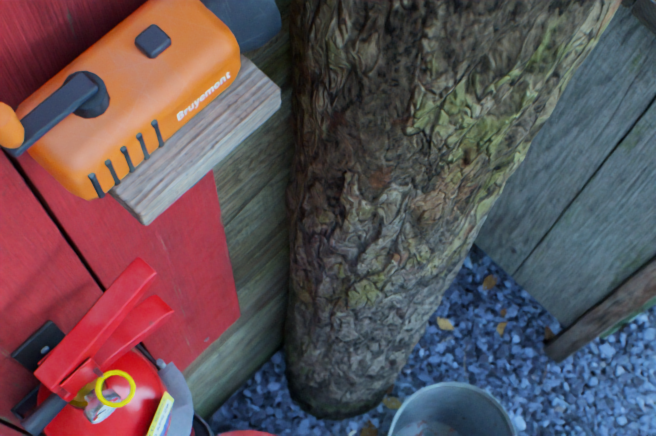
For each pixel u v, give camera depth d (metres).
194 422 0.927
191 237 0.733
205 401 1.389
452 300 1.659
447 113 0.499
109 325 0.541
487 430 1.473
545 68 0.472
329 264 0.799
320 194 0.685
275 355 1.587
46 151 0.381
